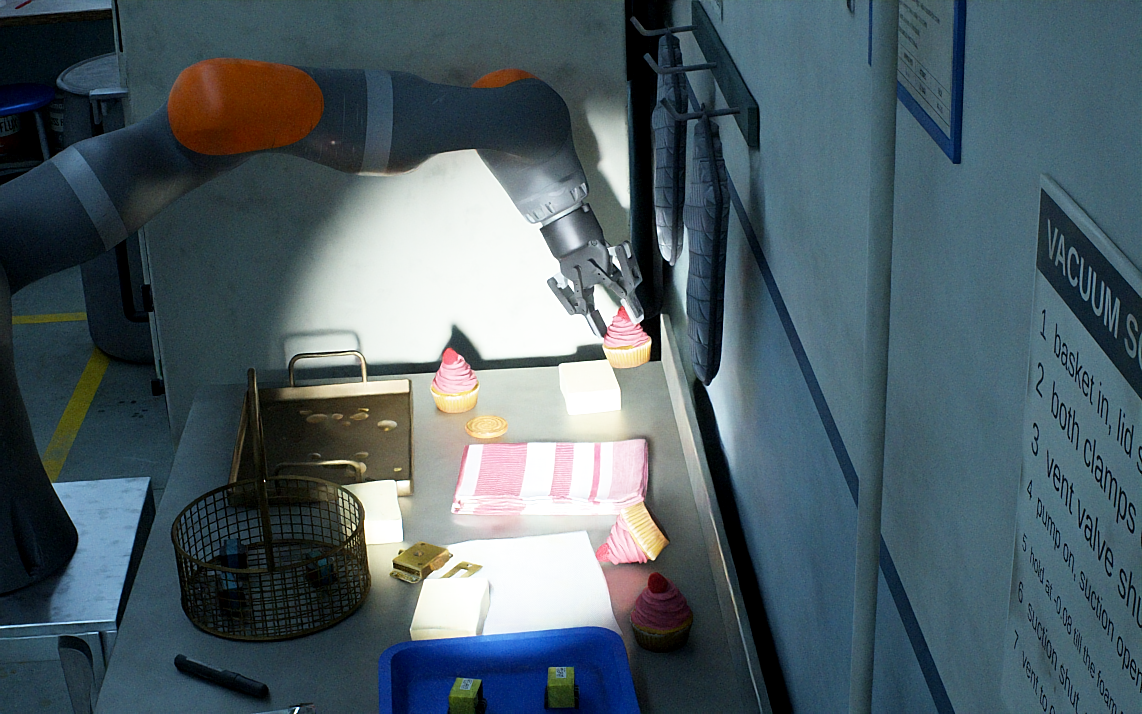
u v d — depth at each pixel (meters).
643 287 3.324
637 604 1.830
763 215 1.720
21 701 3.174
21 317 4.912
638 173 3.300
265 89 2.158
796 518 1.608
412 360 2.636
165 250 2.548
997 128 0.880
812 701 1.559
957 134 0.951
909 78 1.055
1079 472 0.756
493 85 2.314
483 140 2.251
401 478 2.194
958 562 1.007
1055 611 0.798
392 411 2.372
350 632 1.880
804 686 1.602
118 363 4.590
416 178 2.525
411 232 2.557
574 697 1.727
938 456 1.046
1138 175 0.681
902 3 1.060
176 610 1.929
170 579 1.991
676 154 2.067
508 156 2.288
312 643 1.862
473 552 2.025
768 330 1.727
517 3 2.433
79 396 4.406
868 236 1.061
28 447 2.206
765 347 1.754
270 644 1.862
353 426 2.334
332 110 2.210
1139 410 0.676
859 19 1.205
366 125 2.232
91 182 2.131
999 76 0.870
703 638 1.846
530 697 1.755
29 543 2.210
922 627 1.107
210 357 2.617
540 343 2.635
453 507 2.113
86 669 1.565
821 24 1.350
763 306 1.753
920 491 1.098
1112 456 0.711
